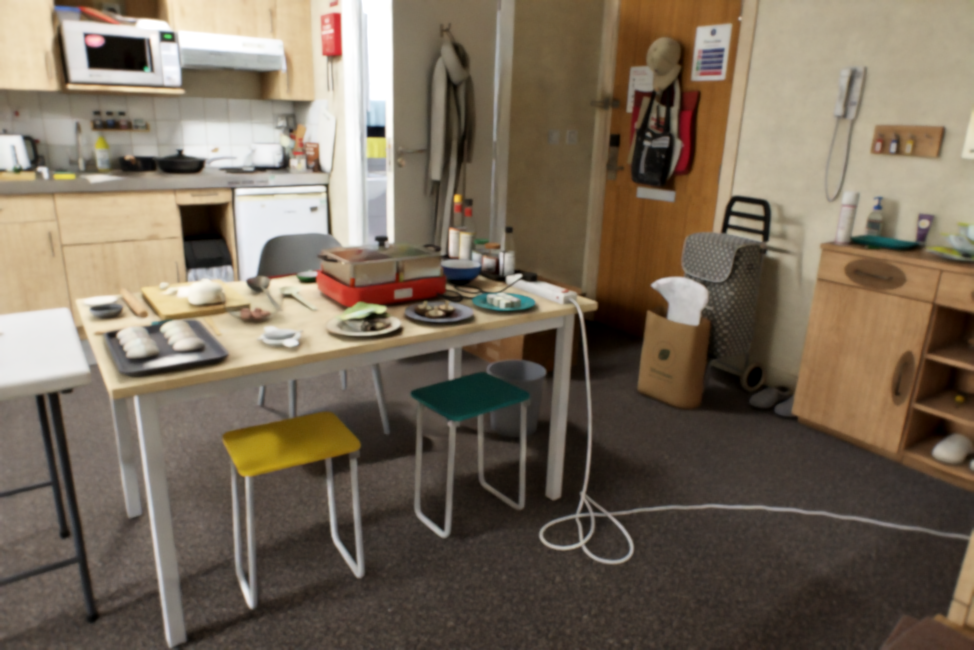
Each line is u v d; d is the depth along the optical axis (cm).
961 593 84.7
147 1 400.6
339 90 402.5
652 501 237.2
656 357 318.7
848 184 298.6
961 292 237.4
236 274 419.7
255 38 397.4
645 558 206.1
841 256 270.5
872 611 186.4
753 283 318.4
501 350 356.1
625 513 228.5
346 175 412.1
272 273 283.6
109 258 374.8
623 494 241.1
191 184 387.2
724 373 361.3
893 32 274.9
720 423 300.7
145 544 205.6
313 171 437.4
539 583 193.6
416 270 205.0
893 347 259.1
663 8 366.1
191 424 284.7
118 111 407.6
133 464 213.1
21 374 148.2
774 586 195.3
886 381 263.1
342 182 418.7
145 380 141.9
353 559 201.6
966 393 268.5
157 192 379.9
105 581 189.1
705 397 328.8
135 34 356.5
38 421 283.3
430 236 361.0
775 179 326.8
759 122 329.3
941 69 262.9
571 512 229.1
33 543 204.5
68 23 338.9
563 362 219.0
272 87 433.0
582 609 183.8
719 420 303.7
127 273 382.0
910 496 245.4
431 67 335.2
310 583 190.8
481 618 179.4
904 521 229.7
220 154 447.5
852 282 268.4
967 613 84.8
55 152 394.9
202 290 188.7
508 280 231.8
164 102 420.5
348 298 194.3
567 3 385.2
